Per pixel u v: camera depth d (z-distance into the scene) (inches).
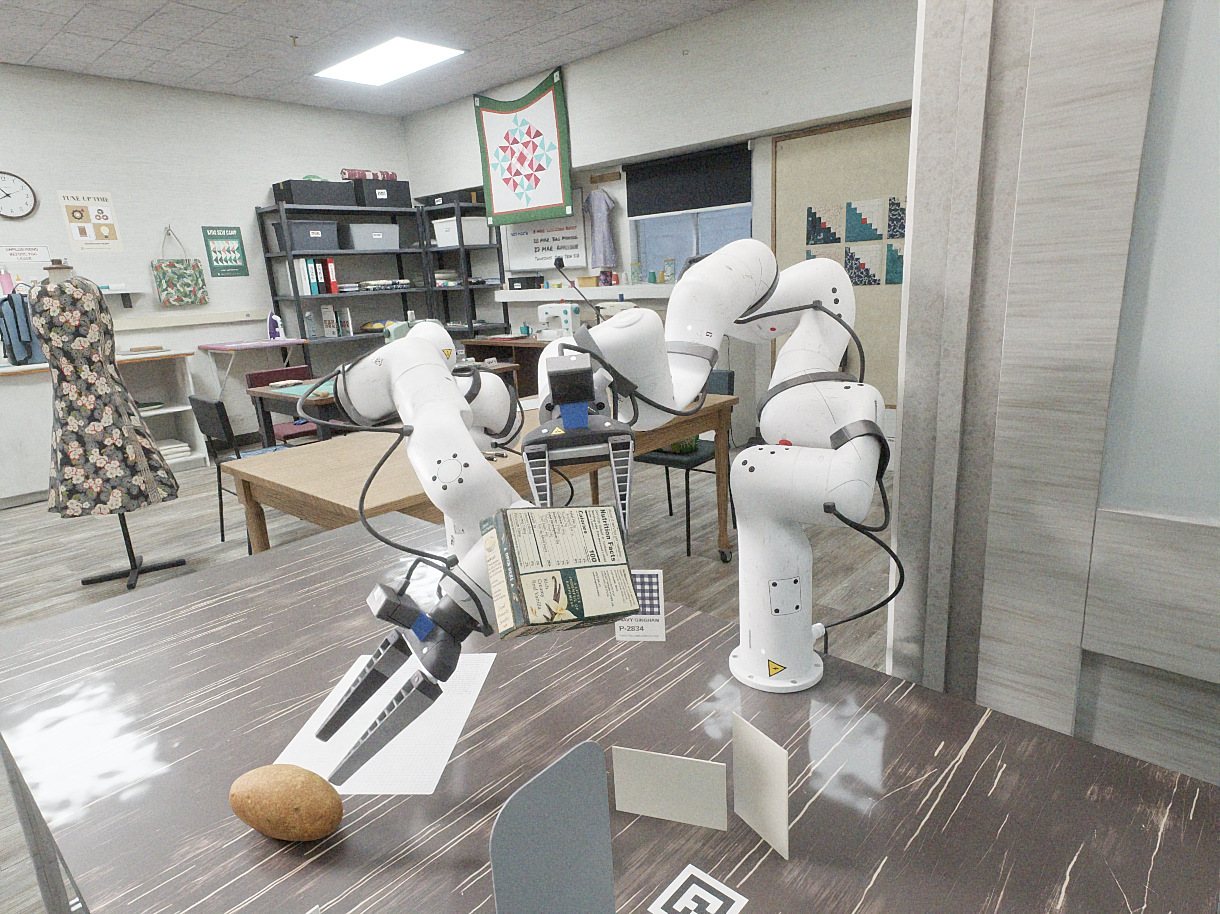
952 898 25.08
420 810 30.55
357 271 272.99
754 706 36.18
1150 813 28.36
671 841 28.09
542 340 239.10
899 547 39.78
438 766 33.16
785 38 173.70
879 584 116.69
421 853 28.30
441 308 302.02
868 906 24.92
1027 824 28.06
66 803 32.60
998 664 35.91
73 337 124.20
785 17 172.63
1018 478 33.34
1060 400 31.52
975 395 35.41
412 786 31.98
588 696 37.85
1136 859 26.33
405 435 32.89
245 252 243.48
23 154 200.04
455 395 36.21
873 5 159.45
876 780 30.71
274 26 175.88
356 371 37.49
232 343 235.37
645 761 28.78
